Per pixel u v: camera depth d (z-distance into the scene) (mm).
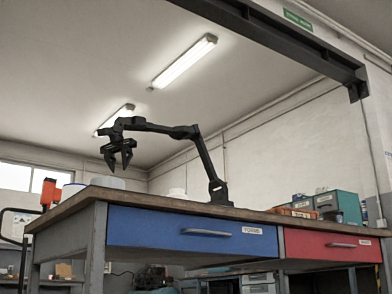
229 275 4923
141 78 5266
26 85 5342
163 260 1623
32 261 1616
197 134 1733
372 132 4110
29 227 1635
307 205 2217
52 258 1417
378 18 4169
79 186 1454
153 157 8103
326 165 4883
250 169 6019
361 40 4266
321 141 5022
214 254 1450
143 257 1510
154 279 6619
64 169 7712
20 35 4325
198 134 1727
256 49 4703
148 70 5089
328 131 4962
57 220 1423
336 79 4278
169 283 6519
